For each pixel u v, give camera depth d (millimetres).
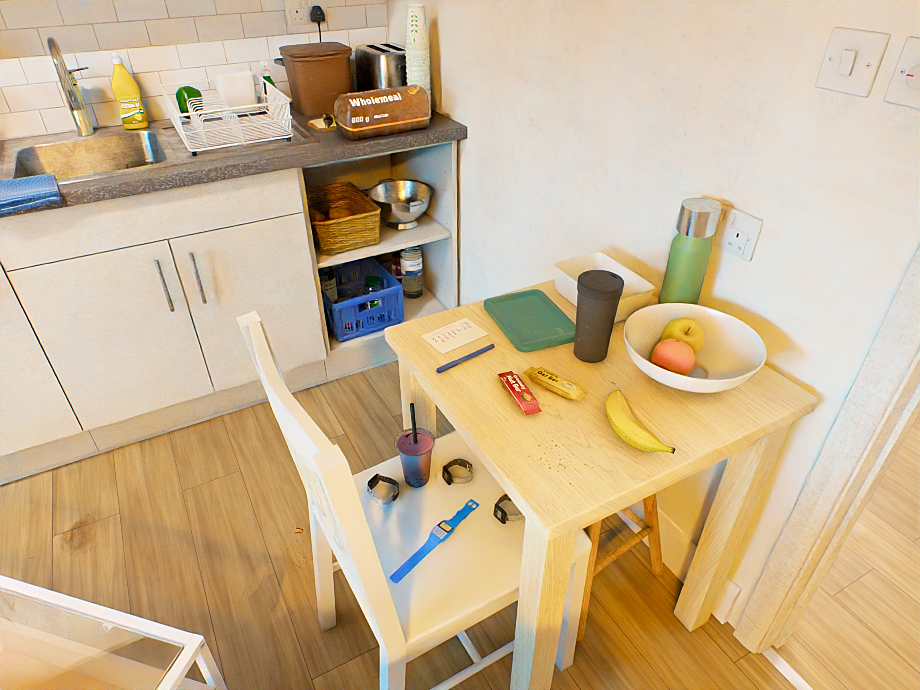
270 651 1479
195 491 1898
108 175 1621
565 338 1235
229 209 1767
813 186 1020
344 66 2050
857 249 985
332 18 2180
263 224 1838
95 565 1683
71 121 1969
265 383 914
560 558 972
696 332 1130
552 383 1106
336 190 2297
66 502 1867
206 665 1093
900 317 941
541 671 1175
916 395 1014
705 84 1148
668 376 1028
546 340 1228
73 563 1689
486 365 1185
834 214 1002
